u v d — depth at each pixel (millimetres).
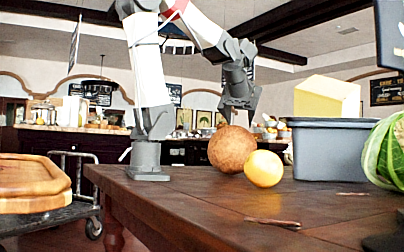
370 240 213
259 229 272
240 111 15119
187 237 294
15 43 8944
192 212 333
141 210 412
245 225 285
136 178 573
